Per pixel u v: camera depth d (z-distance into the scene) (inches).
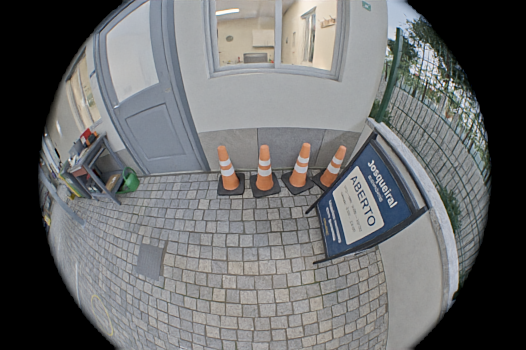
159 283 27.10
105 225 35.23
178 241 37.92
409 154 26.81
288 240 39.58
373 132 20.58
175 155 50.98
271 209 46.72
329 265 33.65
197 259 34.76
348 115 39.97
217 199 49.28
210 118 39.81
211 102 35.70
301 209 46.65
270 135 46.62
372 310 20.01
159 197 48.81
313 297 27.71
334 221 30.19
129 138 39.45
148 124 37.50
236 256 36.30
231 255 36.44
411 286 14.14
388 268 26.84
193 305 24.82
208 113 38.37
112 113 27.67
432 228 14.25
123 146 40.91
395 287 20.25
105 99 21.71
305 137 47.65
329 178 49.29
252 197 50.01
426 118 43.75
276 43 25.35
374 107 65.37
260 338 19.55
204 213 45.42
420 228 18.52
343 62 26.82
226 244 38.79
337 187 31.30
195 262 34.03
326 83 32.08
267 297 28.46
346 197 27.59
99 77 13.24
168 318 19.53
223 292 28.91
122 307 14.08
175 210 45.38
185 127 41.04
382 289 24.07
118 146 40.08
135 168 52.39
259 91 34.53
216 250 37.20
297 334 19.99
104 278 18.25
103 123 28.60
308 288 29.57
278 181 54.57
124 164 49.04
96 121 27.68
